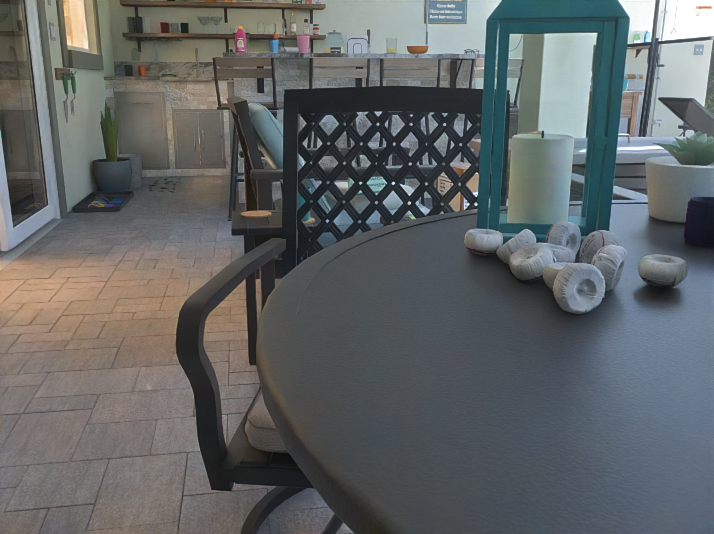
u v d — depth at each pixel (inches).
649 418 15.16
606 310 22.27
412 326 20.82
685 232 31.53
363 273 26.54
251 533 53.59
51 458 66.70
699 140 35.78
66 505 59.33
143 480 63.06
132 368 87.48
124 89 252.47
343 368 17.78
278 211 92.78
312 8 271.55
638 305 22.77
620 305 22.77
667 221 36.34
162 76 255.31
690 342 19.56
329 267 27.39
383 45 286.85
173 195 219.11
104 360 89.99
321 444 13.91
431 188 56.24
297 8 273.95
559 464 13.34
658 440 14.24
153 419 74.41
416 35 287.94
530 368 17.78
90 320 105.02
